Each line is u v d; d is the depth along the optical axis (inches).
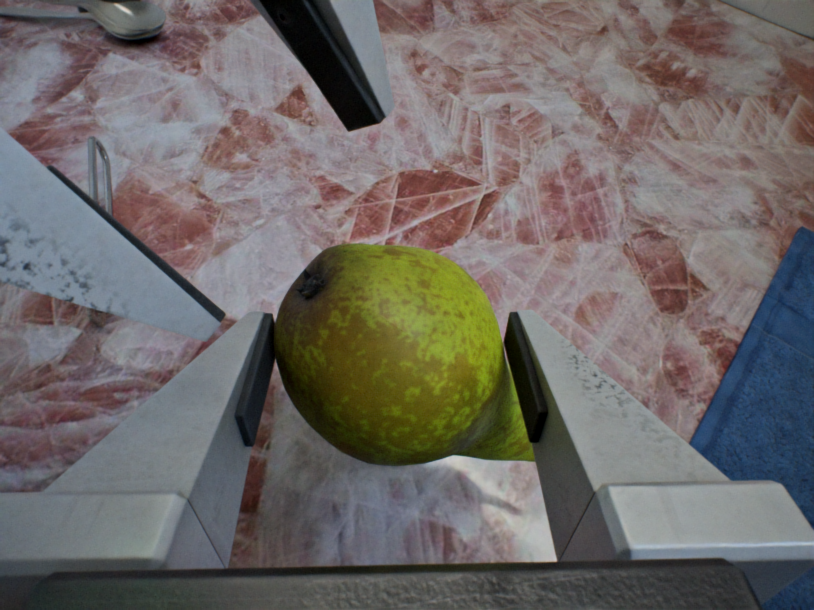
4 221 2.23
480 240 10.77
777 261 10.89
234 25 14.13
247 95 12.70
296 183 11.32
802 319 10.00
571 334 9.74
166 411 3.57
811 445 8.72
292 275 10.09
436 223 10.94
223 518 3.56
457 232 10.85
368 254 4.24
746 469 8.45
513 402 5.24
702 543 2.62
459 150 12.10
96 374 8.87
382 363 3.88
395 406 3.96
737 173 12.18
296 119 12.35
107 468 3.12
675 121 13.02
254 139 11.94
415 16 14.78
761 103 13.57
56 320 9.35
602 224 11.16
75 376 8.83
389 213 11.02
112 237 2.60
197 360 4.09
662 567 2.01
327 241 10.56
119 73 12.87
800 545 2.62
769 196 11.85
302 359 4.11
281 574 1.97
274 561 7.55
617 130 12.74
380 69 3.95
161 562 2.55
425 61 13.74
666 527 2.68
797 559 2.62
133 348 9.14
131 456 3.21
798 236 11.08
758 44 14.94
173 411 3.57
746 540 2.63
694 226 11.27
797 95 13.82
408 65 13.62
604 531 2.79
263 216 10.80
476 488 8.22
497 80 13.49
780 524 2.70
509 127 12.59
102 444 3.29
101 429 8.40
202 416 3.53
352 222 10.84
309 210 10.95
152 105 12.34
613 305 10.12
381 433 4.09
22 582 2.54
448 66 13.69
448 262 4.63
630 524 2.69
